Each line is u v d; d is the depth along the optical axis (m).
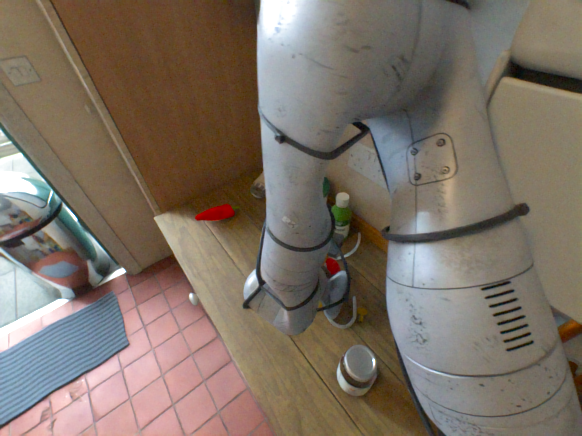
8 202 1.231
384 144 0.199
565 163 0.166
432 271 0.155
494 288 0.139
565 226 0.180
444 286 0.149
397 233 0.185
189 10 0.696
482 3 0.389
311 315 0.346
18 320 1.574
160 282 1.727
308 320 0.344
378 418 0.516
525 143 0.177
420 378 0.166
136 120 0.759
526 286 0.139
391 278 0.183
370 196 0.764
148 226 1.652
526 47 0.157
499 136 0.187
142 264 1.780
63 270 1.522
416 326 0.157
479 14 0.397
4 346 1.470
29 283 1.751
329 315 0.497
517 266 0.141
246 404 1.250
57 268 1.495
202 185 1.016
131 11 0.629
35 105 1.049
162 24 0.678
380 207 0.752
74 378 1.340
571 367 0.505
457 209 0.155
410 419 0.514
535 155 0.176
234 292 0.715
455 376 0.146
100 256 1.741
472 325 0.139
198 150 0.928
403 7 0.112
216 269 0.768
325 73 0.125
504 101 0.176
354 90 0.126
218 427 1.193
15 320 1.576
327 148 0.152
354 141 0.167
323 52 0.120
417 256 0.164
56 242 1.437
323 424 0.512
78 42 0.603
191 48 0.746
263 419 1.209
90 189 1.335
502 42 0.391
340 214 0.743
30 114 1.054
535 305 0.139
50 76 1.031
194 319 1.547
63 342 1.470
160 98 0.767
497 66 0.172
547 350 0.137
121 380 1.336
